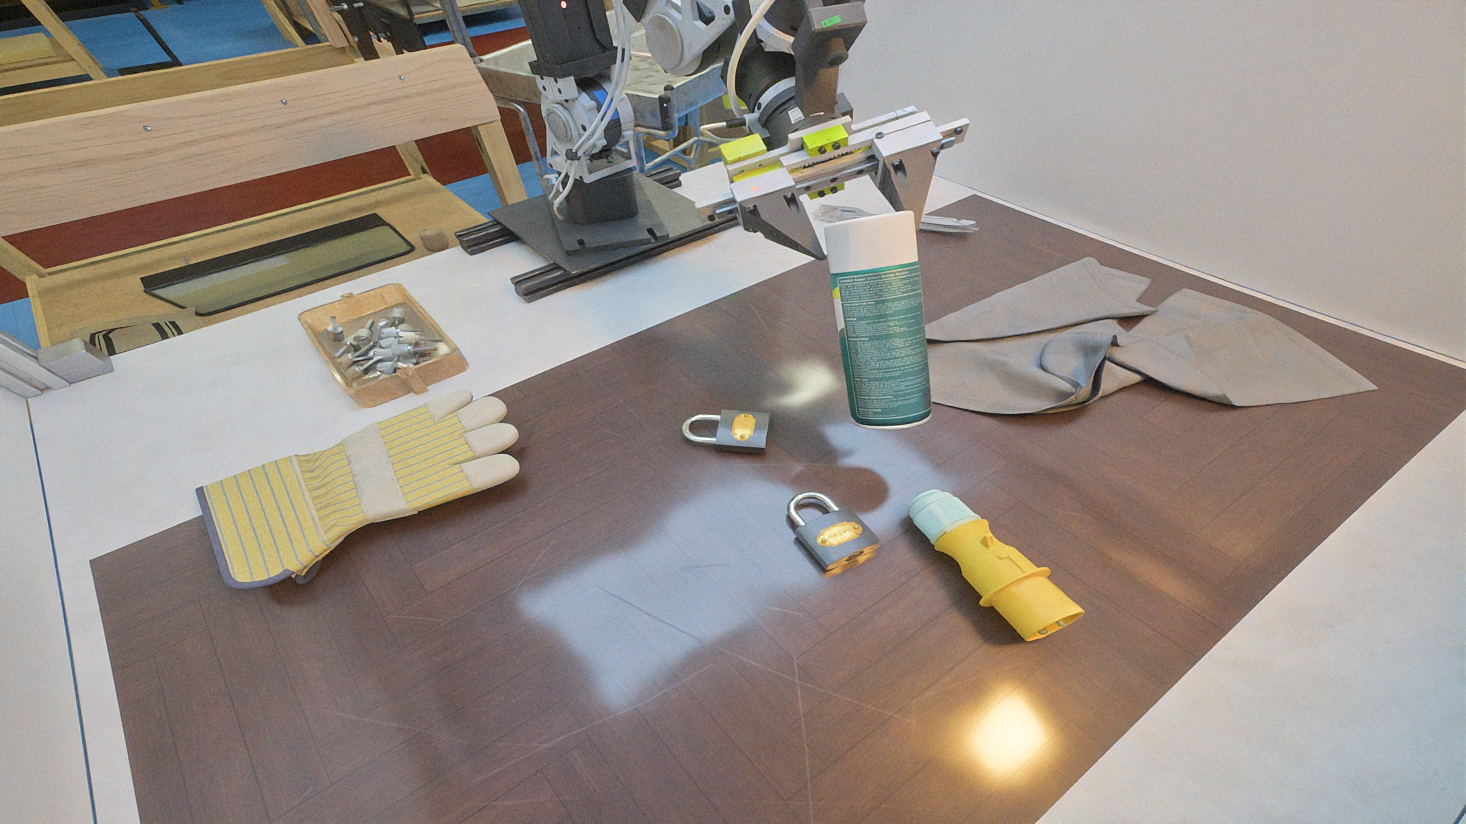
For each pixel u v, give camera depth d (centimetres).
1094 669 41.1
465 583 47.2
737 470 53.8
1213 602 44.1
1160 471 52.2
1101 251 75.3
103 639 45.2
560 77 59.0
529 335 67.9
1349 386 57.9
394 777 38.1
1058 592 40.0
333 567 48.5
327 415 60.4
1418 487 50.4
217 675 42.9
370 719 40.5
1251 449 53.5
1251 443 53.9
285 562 45.8
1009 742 38.3
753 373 62.3
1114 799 36.2
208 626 45.5
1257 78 58.4
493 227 78.9
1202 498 50.2
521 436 57.5
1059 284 69.3
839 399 59.3
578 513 51.3
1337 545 47.0
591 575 47.3
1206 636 42.4
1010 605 40.3
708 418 56.5
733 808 36.4
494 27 437.1
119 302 174.7
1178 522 48.7
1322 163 58.6
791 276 73.8
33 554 48.5
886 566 47.0
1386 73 52.4
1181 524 48.6
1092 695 40.0
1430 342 60.9
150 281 180.2
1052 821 35.5
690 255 77.9
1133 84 65.6
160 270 185.8
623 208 74.9
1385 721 38.7
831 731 39.1
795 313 68.8
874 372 43.8
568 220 76.5
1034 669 41.3
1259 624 43.0
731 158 43.1
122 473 56.2
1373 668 40.8
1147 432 55.2
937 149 41.5
